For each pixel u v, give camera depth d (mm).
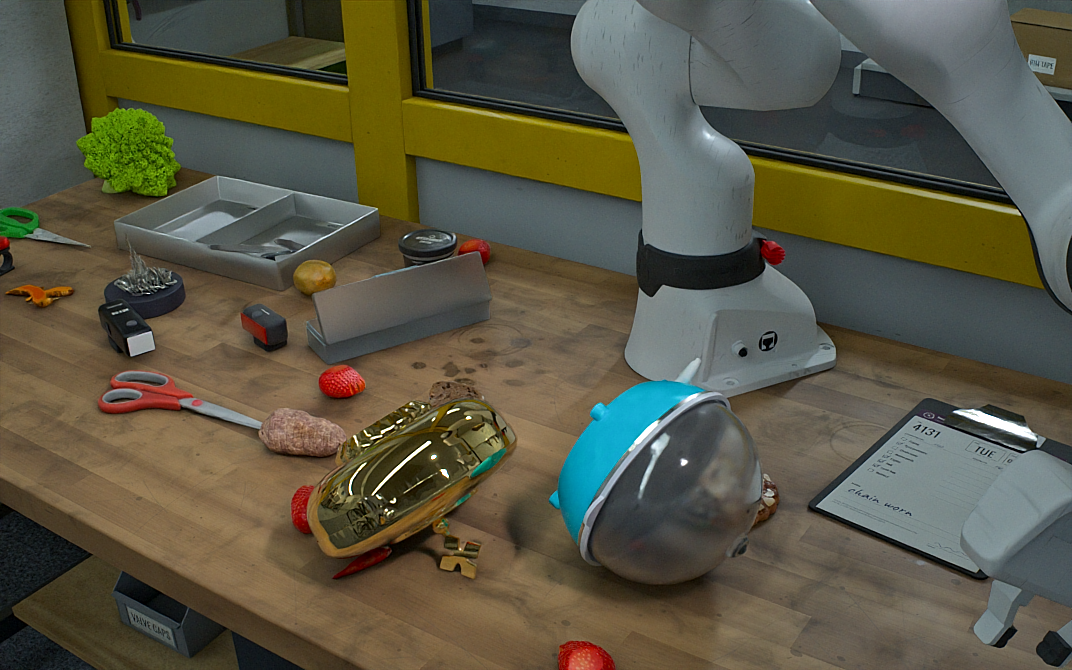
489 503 1027
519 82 5221
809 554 953
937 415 1132
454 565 936
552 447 1105
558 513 1012
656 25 1066
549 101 4943
